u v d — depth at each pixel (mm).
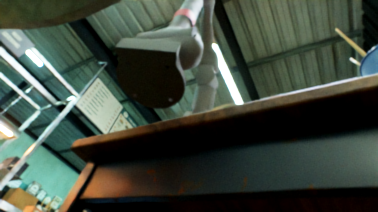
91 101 2724
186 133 358
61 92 4808
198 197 298
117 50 312
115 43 3727
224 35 2950
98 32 3619
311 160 257
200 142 364
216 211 524
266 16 2921
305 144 275
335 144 258
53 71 2048
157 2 3130
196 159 340
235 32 3150
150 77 332
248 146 313
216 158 324
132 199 349
